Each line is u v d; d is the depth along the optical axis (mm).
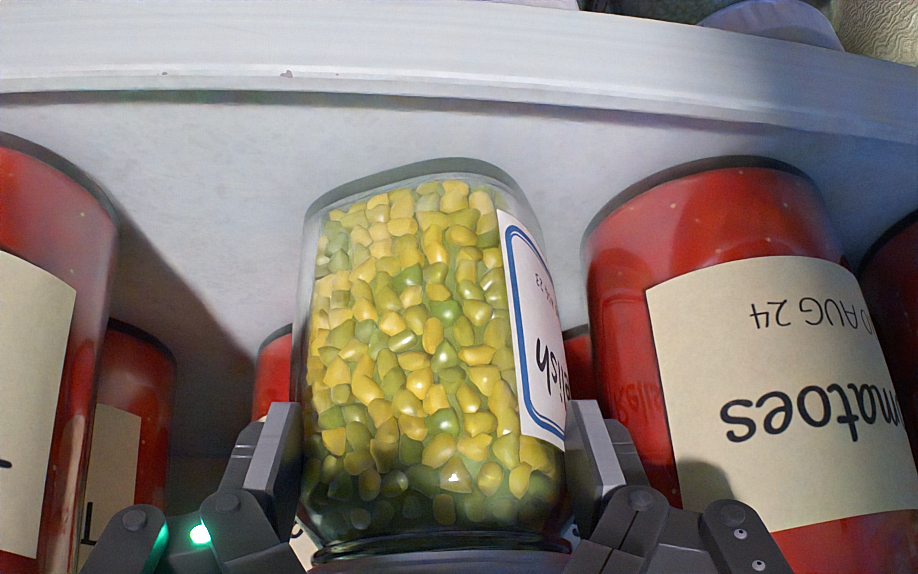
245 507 141
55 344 180
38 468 164
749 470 169
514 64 177
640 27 192
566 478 184
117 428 270
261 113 195
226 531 134
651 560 140
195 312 291
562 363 213
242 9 175
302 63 168
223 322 300
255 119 197
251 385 361
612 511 140
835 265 200
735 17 293
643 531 135
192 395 370
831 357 179
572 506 175
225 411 392
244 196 227
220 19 173
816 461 165
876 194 240
